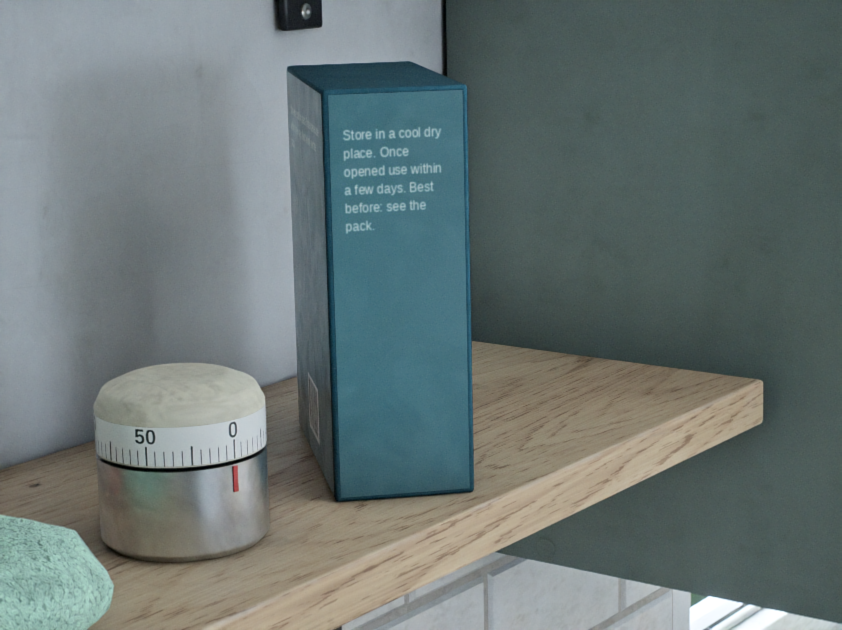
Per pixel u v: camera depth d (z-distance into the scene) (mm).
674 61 976
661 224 997
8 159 821
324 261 760
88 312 867
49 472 823
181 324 916
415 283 759
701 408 904
